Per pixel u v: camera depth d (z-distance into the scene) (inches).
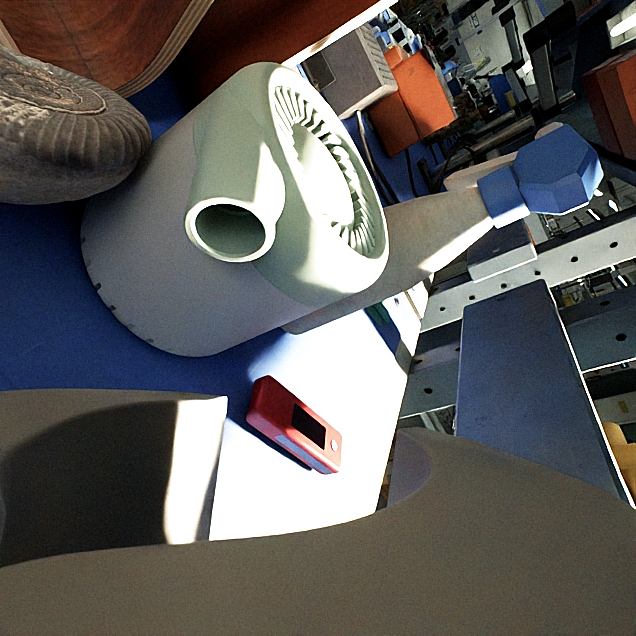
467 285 28.13
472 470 2.02
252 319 7.91
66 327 7.60
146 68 8.83
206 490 3.67
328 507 11.85
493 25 472.31
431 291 29.83
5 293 6.99
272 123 6.20
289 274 6.85
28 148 5.77
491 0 464.88
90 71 8.96
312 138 7.82
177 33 8.28
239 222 6.29
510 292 20.13
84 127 6.10
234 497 9.30
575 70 80.12
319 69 23.95
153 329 8.15
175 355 9.34
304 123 8.03
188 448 3.04
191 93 12.14
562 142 10.00
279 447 11.05
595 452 10.12
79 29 8.95
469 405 14.12
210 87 11.49
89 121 6.24
